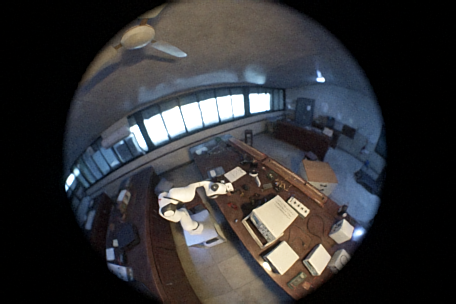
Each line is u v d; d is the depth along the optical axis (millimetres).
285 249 470
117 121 1539
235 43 713
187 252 1108
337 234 289
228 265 902
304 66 1165
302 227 636
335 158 2217
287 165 2602
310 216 689
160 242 878
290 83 2979
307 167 1429
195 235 840
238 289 481
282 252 453
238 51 920
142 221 874
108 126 1370
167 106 3079
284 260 380
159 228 1103
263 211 751
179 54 524
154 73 862
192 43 577
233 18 275
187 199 598
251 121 4056
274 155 3108
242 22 329
